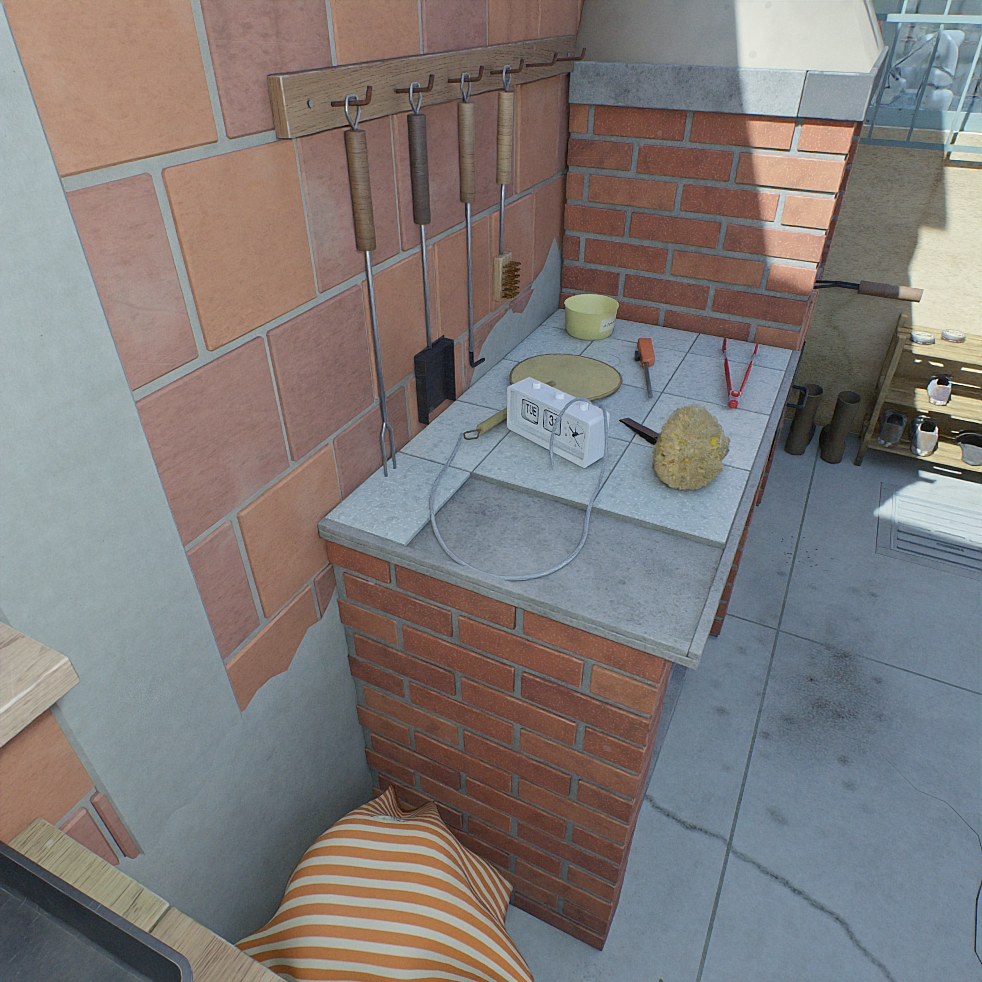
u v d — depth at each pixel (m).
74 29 0.553
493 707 1.072
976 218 2.367
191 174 0.683
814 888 1.452
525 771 1.127
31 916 0.625
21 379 0.582
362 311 0.994
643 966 1.339
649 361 1.410
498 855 1.329
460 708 1.119
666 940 1.375
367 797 1.433
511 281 1.249
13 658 0.399
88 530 0.679
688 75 1.303
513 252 1.394
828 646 1.991
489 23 1.105
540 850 1.255
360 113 0.842
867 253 2.571
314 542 1.035
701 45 1.292
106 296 0.639
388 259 1.032
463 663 1.046
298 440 0.939
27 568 0.631
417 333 1.150
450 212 1.141
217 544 0.856
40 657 0.399
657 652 0.839
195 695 0.880
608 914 1.259
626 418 1.249
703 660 1.952
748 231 1.411
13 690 0.380
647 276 1.556
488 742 1.133
